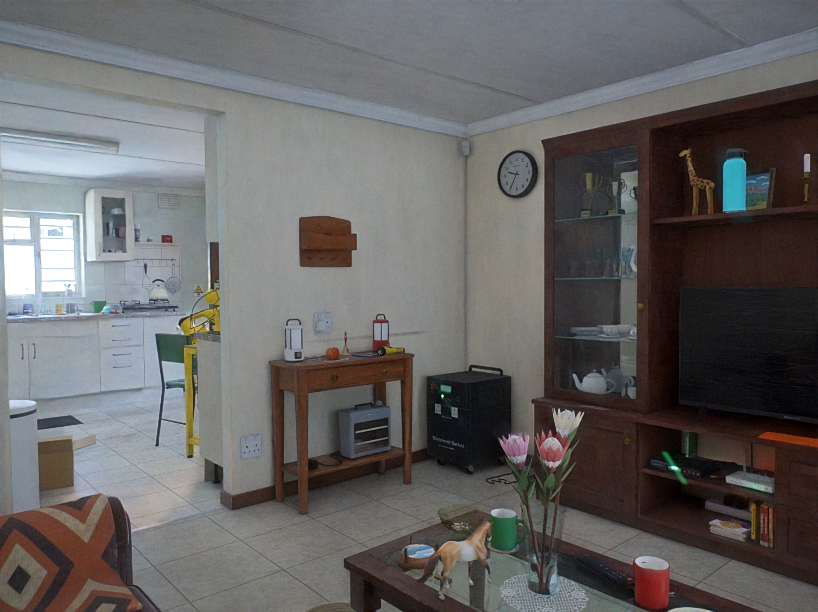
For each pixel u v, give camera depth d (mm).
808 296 2536
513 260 4102
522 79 3365
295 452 3558
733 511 2928
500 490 3580
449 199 4308
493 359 4263
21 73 2638
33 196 6156
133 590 1579
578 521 3111
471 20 2598
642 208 2978
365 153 3828
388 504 3370
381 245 3928
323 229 3629
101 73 2842
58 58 2727
